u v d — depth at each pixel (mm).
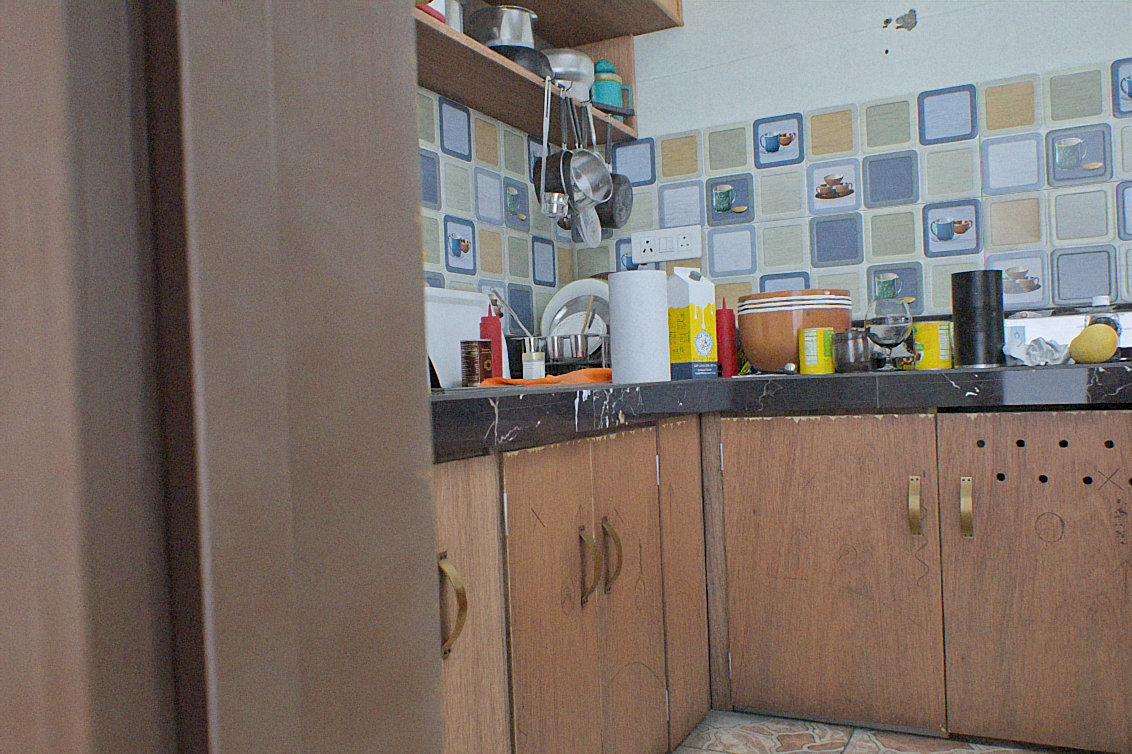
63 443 143
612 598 1658
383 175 277
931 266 2493
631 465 1755
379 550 269
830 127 2608
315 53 252
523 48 2308
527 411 1358
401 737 275
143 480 199
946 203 2471
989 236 2424
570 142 2892
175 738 204
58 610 141
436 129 2338
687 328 2133
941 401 1864
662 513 1878
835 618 1996
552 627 1455
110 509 192
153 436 202
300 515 241
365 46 271
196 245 199
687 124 2809
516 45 2309
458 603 1174
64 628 142
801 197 2649
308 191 248
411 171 289
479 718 1261
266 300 217
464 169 2449
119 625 193
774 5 2677
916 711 1923
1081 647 1780
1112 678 1757
